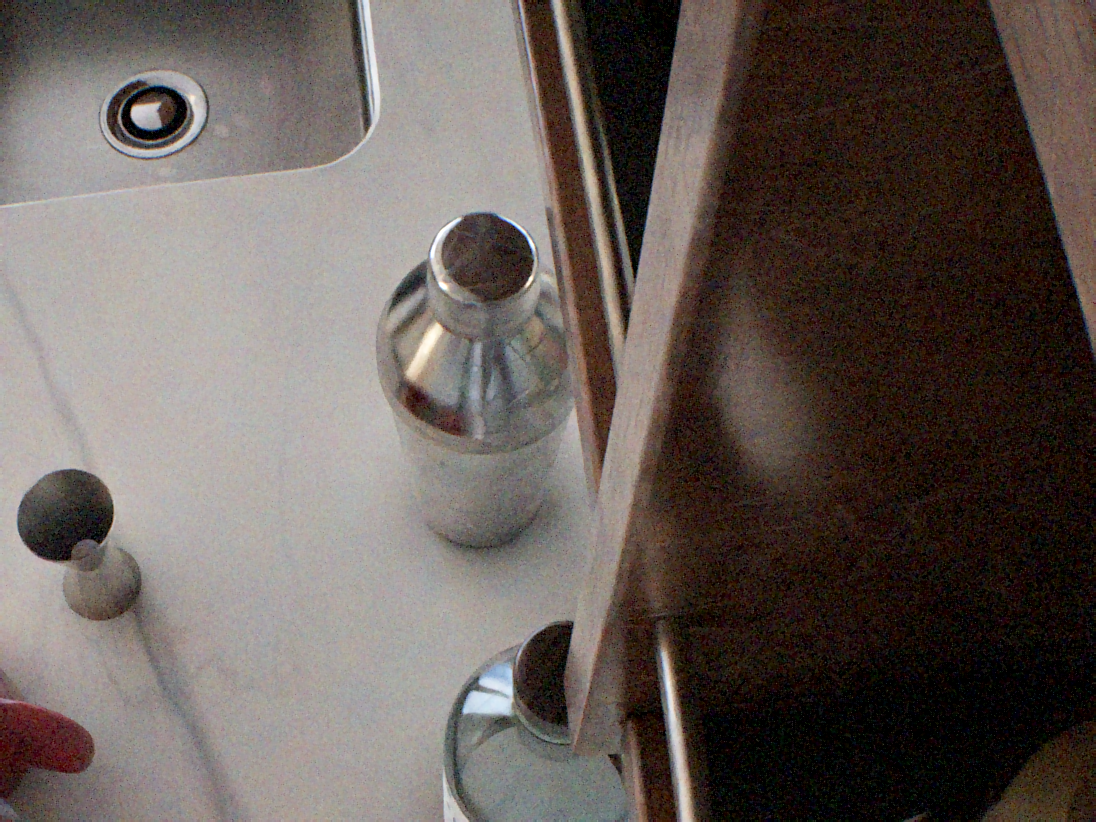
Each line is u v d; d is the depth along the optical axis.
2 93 1.180
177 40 1.179
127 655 0.876
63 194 1.152
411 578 0.874
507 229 0.667
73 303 0.934
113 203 0.950
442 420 0.720
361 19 1.009
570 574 0.867
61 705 0.872
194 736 0.862
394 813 0.843
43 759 0.847
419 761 0.848
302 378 0.909
